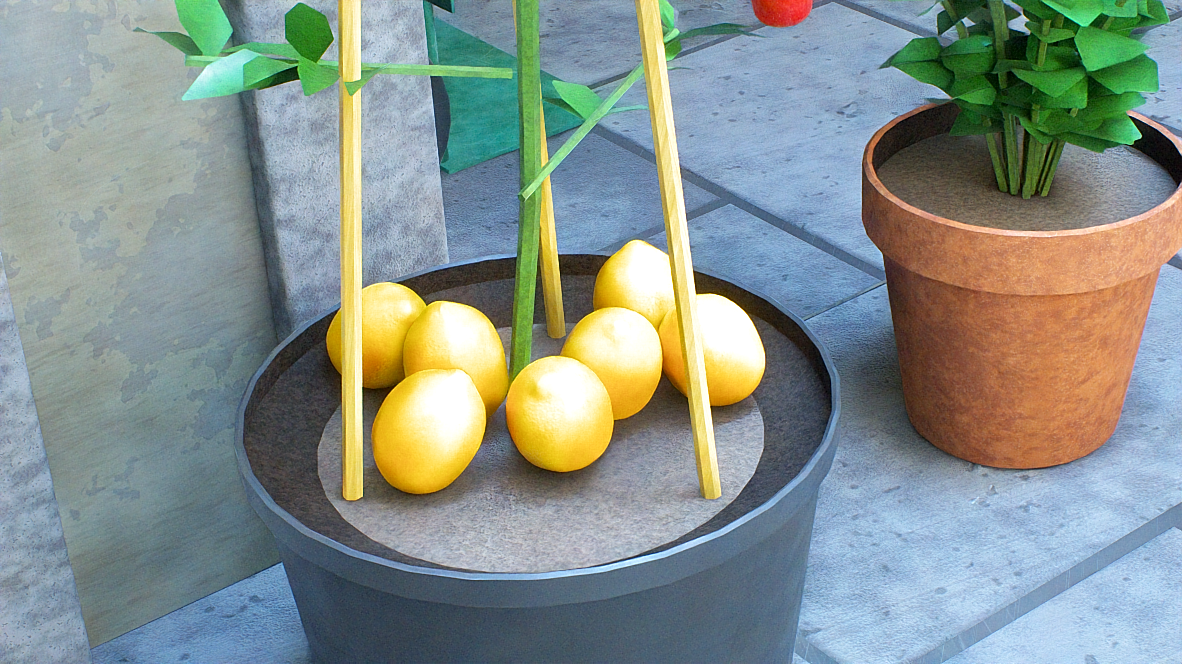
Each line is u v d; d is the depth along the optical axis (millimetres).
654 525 1168
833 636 1500
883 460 1687
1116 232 1517
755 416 1257
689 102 2295
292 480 1216
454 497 1201
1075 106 1489
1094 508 1616
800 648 1495
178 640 1539
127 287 1438
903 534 1600
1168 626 1492
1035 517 1610
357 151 1102
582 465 1190
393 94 1475
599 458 1227
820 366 1265
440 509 1192
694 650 1158
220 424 1532
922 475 1666
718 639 1166
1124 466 1662
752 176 2132
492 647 1124
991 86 1567
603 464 1221
